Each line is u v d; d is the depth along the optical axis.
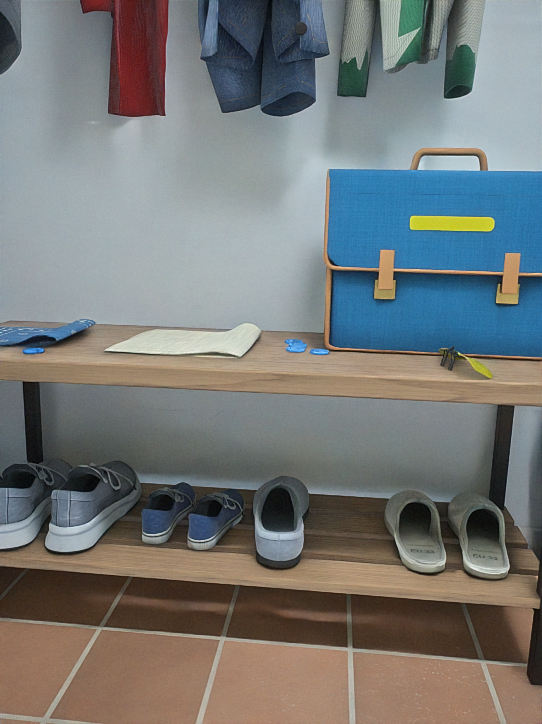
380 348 0.992
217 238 1.196
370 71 1.111
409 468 1.245
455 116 1.111
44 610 1.070
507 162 1.117
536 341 0.957
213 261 1.205
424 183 0.925
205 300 1.221
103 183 1.198
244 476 1.284
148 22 1.110
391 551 1.018
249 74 1.077
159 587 1.147
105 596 1.115
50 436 1.311
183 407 1.269
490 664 0.962
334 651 0.983
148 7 1.101
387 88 1.114
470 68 0.977
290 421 1.251
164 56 1.075
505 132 1.108
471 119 1.109
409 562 0.959
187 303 1.226
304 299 1.201
